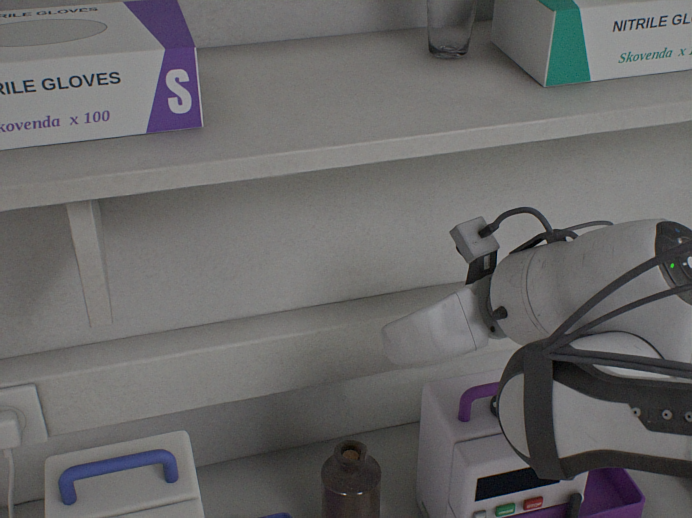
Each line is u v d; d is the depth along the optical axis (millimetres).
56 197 664
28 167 674
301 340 1057
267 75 822
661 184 1145
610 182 1120
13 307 982
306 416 1199
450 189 1058
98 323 784
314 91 793
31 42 694
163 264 1005
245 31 883
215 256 1018
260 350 1048
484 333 813
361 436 1236
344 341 1076
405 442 1227
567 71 798
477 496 953
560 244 759
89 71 680
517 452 665
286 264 1052
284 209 1009
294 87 800
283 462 1196
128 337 1043
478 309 815
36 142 699
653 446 586
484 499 959
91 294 765
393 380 1207
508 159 1057
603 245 694
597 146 1083
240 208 993
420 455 1085
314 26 900
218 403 1075
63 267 972
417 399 1240
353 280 1093
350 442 1020
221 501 1141
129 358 1011
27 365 1001
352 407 1213
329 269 1073
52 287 982
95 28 721
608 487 1156
